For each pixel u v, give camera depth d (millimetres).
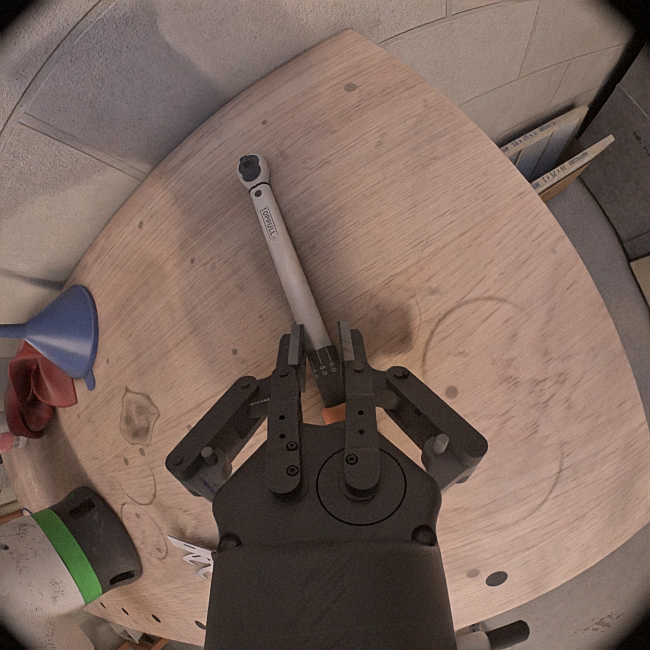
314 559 54
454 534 165
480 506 161
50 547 172
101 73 131
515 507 153
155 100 185
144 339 245
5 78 74
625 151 488
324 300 196
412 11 189
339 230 193
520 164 652
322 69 199
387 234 184
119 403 257
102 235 273
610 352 137
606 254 771
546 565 140
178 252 234
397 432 180
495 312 164
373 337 186
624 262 743
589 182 739
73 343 249
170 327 234
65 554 181
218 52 173
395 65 181
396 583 50
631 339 734
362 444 100
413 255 179
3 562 113
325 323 195
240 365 213
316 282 197
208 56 172
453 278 172
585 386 143
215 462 109
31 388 279
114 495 267
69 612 144
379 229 186
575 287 147
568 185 781
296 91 206
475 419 166
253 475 99
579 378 145
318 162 199
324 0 158
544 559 141
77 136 165
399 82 180
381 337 184
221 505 89
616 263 757
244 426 139
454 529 165
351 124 192
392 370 136
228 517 85
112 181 234
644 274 646
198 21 136
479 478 163
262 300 209
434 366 175
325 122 198
